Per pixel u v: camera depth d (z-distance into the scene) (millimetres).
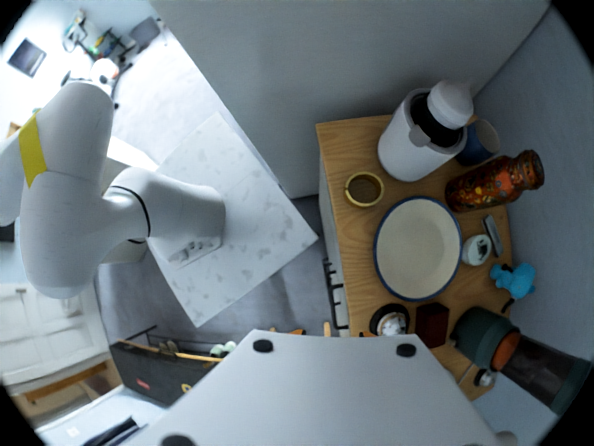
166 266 456
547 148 163
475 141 264
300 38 221
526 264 215
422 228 340
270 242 429
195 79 1571
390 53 249
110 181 847
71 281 111
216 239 435
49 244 90
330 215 521
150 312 1374
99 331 1352
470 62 224
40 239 82
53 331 757
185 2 124
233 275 432
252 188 447
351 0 154
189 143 485
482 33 142
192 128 1494
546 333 140
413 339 51
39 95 705
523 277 208
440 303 323
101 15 1019
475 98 345
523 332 223
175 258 427
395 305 330
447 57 231
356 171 373
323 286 1239
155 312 1367
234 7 153
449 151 208
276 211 435
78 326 1103
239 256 434
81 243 127
